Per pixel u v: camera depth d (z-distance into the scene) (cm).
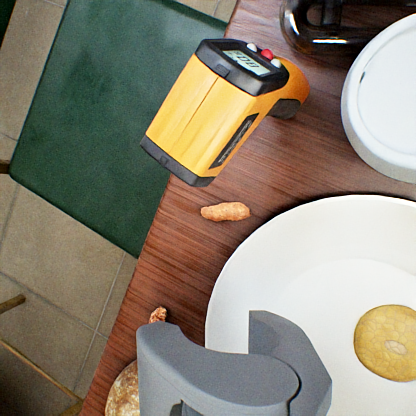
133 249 71.5
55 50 73.2
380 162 21.0
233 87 19.9
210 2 109.7
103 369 41.8
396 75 20.6
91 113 71.9
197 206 36.9
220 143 20.7
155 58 67.0
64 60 72.8
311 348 21.2
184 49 65.2
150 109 68.1
